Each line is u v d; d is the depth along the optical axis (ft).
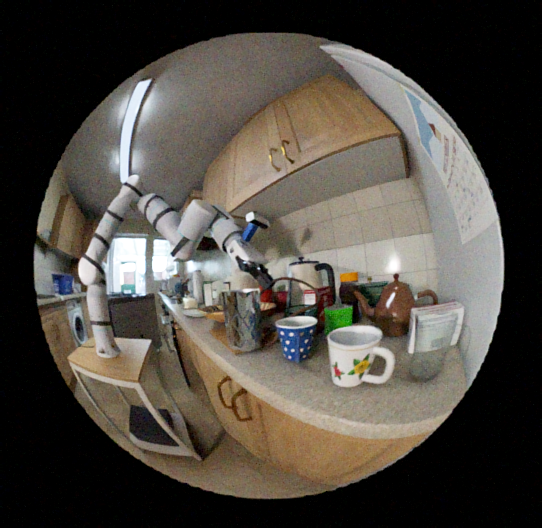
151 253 8.489
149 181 4.671
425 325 0.501
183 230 1.526
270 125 1.998
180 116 2.173
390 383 0.389
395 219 1.631
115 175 3.109
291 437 0.560
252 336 1.072
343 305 1.291
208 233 3.973
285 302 2.478
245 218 3.220
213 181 3.628
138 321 4.428
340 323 1.132
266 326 1.742
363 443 0.211
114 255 7.080
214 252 5.756
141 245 13.265
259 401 0.806
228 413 1.298
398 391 0.304
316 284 1.791
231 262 4.793
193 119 2.480
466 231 0.265
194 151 3.919
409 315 0.760
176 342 3.360
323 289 1.446
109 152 1.780
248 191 2.365
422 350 0.473
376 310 1.021
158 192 5.751
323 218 2.556
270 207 2.768
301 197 2.407
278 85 1.688
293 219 3.049
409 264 1.500
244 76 1.296
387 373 0.358
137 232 7.765
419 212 1.308
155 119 1.822
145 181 4.547
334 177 1.770
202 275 6.636
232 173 2.834
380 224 1.823
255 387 0.654
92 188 2.656
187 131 2.889
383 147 0.963
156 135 2.488
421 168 0.743
